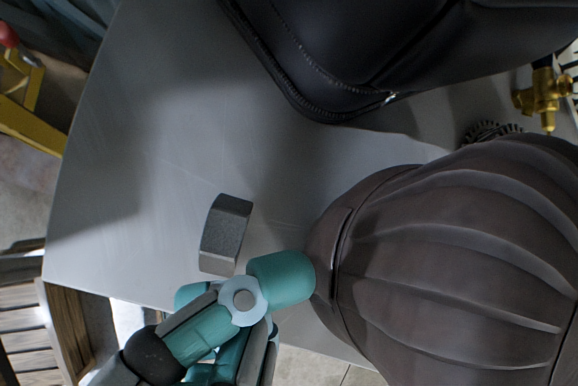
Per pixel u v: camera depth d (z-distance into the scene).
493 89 0.171
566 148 0.057
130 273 0.150
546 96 0.151
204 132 0.121
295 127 0.146
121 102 0.080
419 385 0.104
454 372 0.089
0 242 0.361
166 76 0.083
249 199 0.166
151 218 0.138
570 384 0.101
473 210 0.065
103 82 0.066
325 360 1.291
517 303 0.066
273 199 0.174
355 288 0.136
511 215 0.059
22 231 0.394
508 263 0.065
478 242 0.066
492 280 0.067
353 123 0.160
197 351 0.068
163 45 0.069
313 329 0.255
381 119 0.165
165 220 0.145
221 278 0.190
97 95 0.069
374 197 0.131
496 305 0.068
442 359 0.088
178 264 0.167
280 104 0.130
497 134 0.171
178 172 0.130
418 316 0.088
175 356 0.063
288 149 0.155
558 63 0.151
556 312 0.067
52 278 0.115
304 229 0.199
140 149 0.106
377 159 0.187
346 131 0.163
